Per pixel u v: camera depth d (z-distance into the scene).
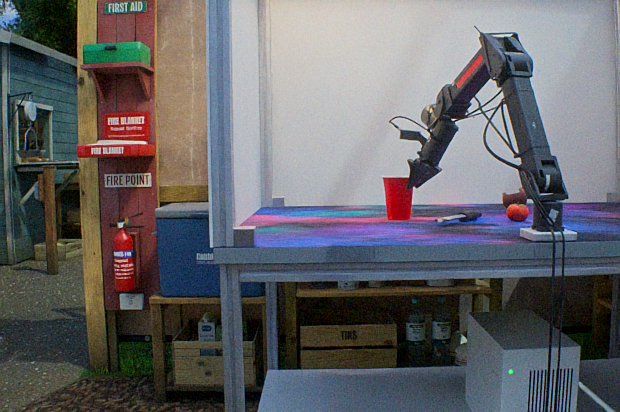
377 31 2.176
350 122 2.203
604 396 1.845
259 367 2.663
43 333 3.505
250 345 2.480
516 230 1.393
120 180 2.790
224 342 1.224
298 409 1.858
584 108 2.182
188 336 2.785
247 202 1.781
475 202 2.216
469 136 2.198
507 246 1.189
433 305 2.933
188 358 2.487
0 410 2.354
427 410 1.823
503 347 1.502
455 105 1.521
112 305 2.839
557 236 1.198
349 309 2.842
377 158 2.210
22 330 3.564
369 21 2.174
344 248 1.195
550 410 1.492
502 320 1.756
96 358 2.863
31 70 6.301
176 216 2.442
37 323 3.733
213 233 1.198
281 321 2.942
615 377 2.003
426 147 1.611
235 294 1.216
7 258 5.876
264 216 1.843
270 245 1.218
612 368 2.094
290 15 2.178
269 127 2.169
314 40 2.183
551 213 1.209
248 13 1.838
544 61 2.172
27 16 11.863
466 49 2.175
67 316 3.921
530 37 2.166
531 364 1.485
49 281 5.101
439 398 1.914
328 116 2.202
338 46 2.183
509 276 1.203
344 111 2.200
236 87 1.565
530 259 1.200
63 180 7.218
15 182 5.967
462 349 2.603
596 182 2.201
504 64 1.293
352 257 1.196
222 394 2.599
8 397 2.498
